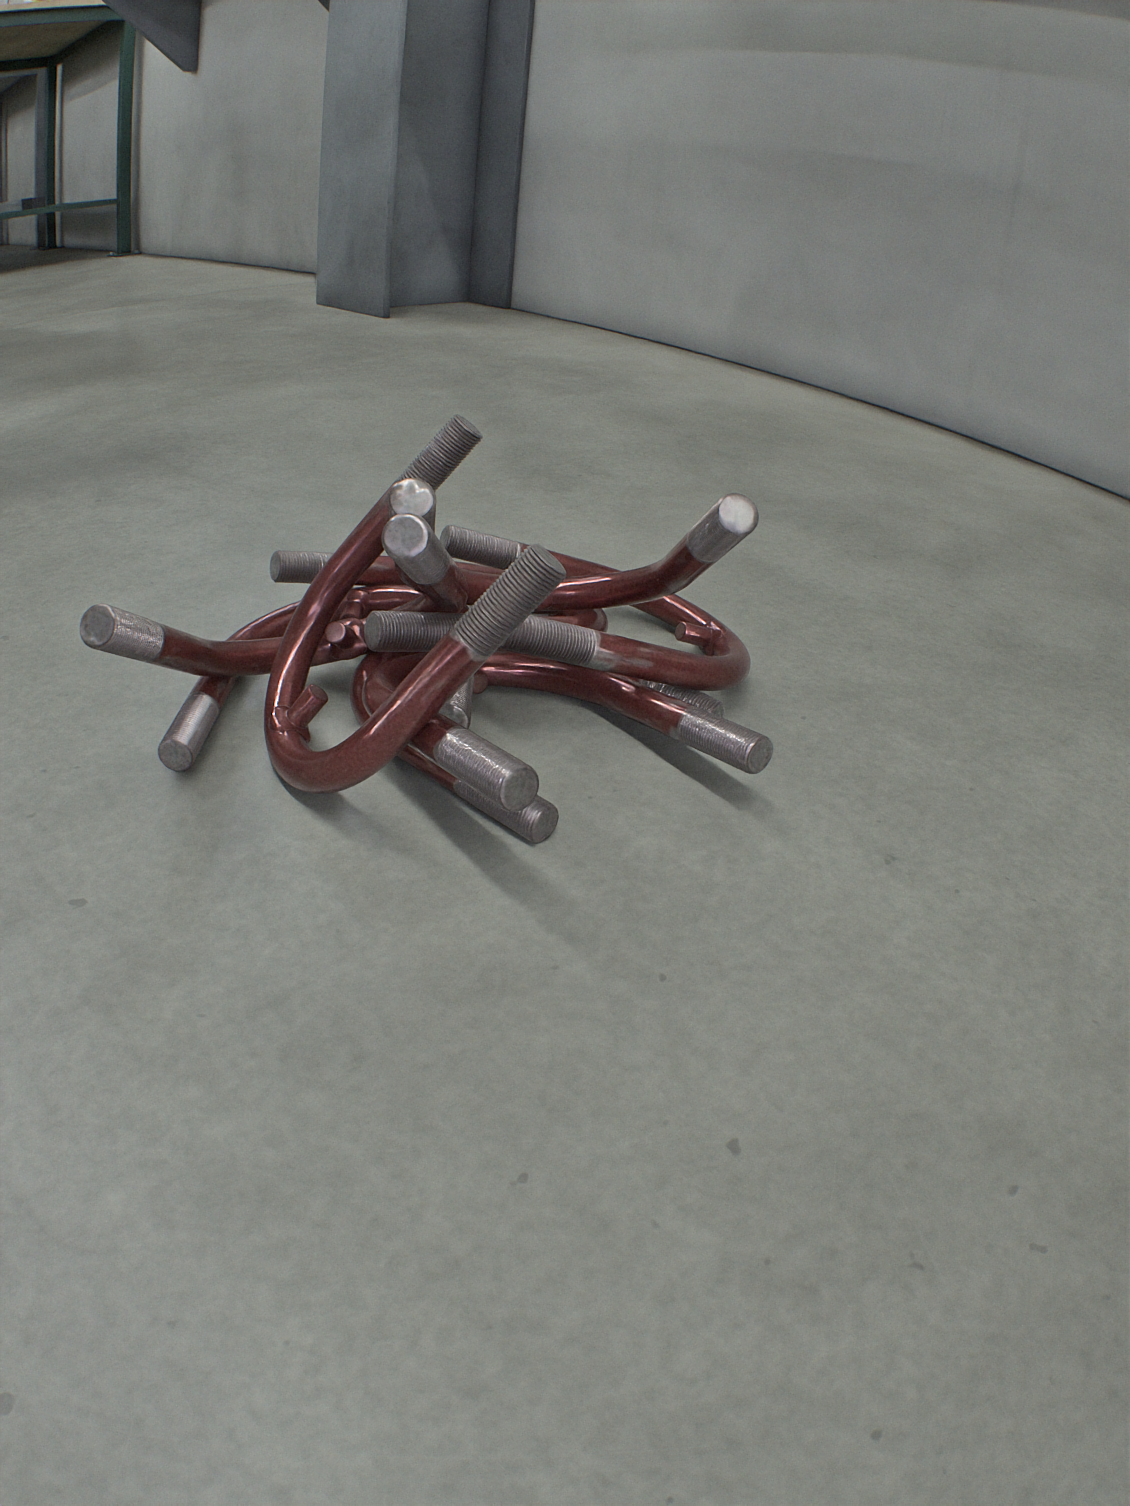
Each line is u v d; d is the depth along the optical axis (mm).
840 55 927
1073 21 711
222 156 2080
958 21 803
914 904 341
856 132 961
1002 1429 175
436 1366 189
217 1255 206
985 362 968
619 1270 215
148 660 335
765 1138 252
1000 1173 242
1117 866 367
